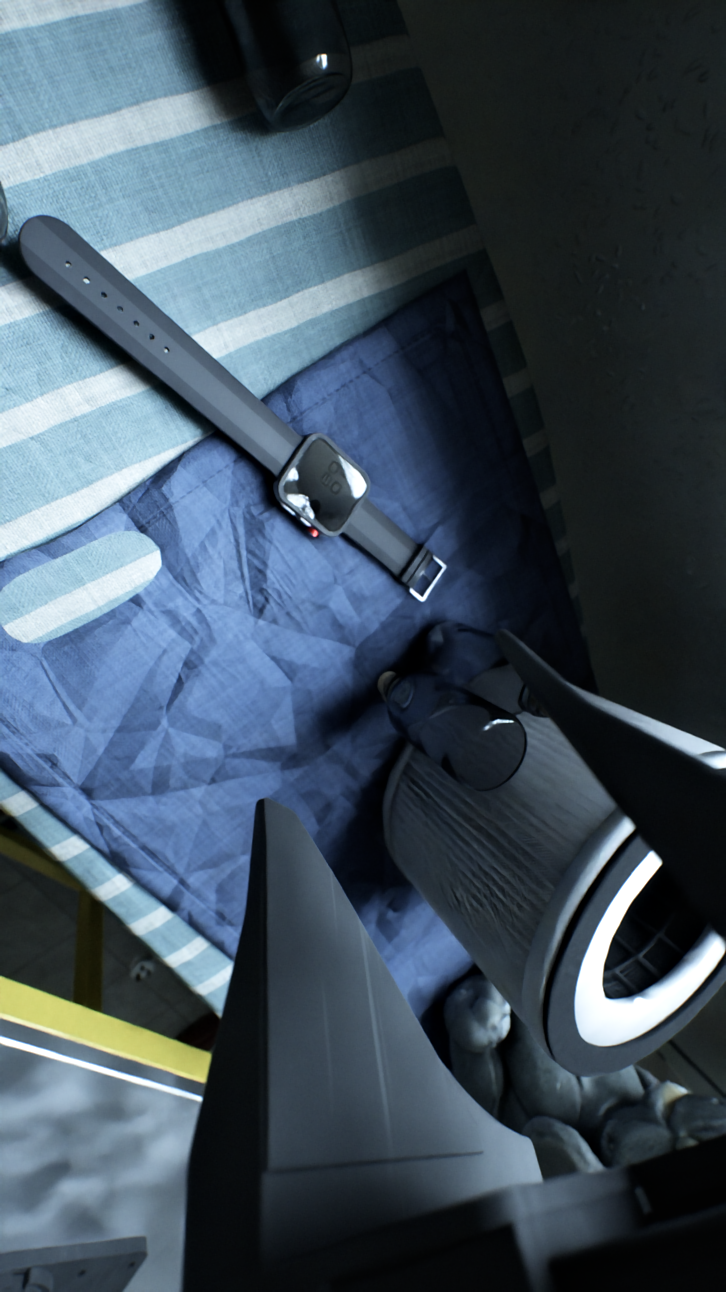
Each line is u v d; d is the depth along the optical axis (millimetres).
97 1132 373
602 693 495
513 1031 412
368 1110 102
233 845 311
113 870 286
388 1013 123
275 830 127
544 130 274
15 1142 346
